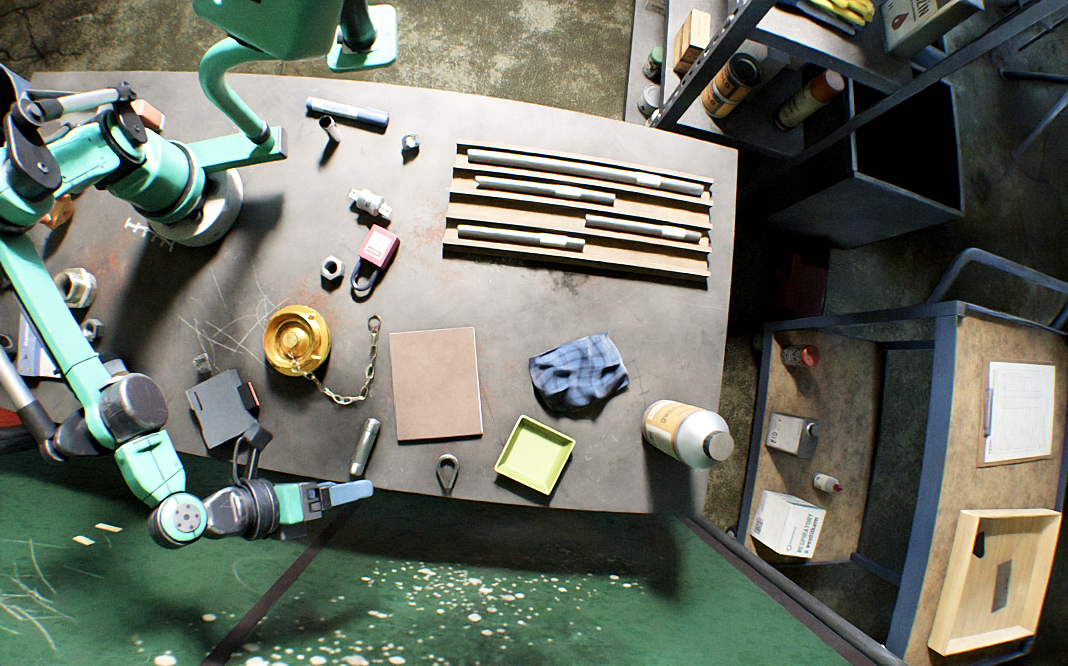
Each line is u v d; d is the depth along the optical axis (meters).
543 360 0.636
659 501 0.674
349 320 0.621
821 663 0.525
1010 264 0.740
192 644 0.399
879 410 1.450
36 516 0.524
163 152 0.443
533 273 0.661
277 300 0.607
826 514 1.412
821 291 1.619
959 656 0.741
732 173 0.714
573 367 0.641
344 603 0.568
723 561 0.898
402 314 0.632
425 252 0.640
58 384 0.544
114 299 0.566
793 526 1.208
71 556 0.468
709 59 0.753
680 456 0.538
